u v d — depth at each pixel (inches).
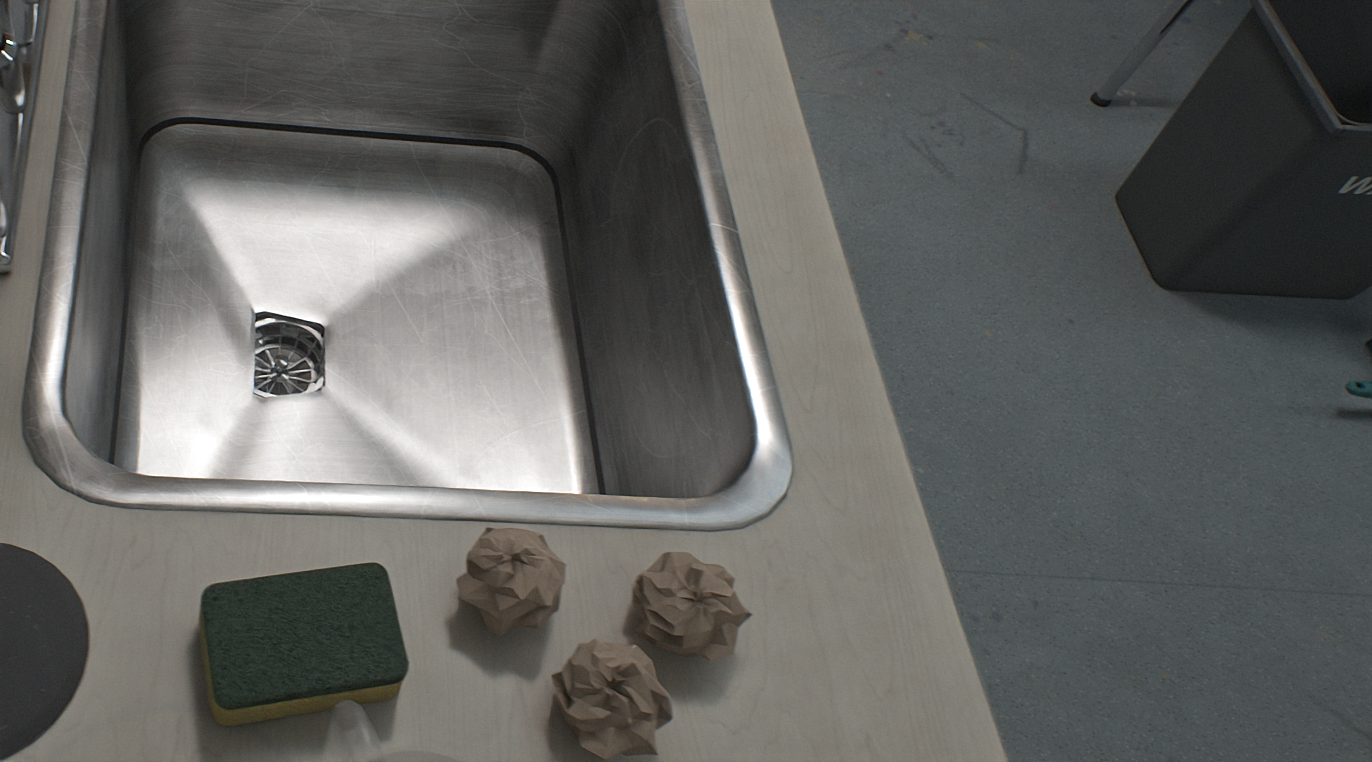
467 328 43.91
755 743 27.13
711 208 35.37
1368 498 77.09
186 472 39.33
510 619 26.66
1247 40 77.65
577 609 28.22
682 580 27.19
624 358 40.31
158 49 44.28
